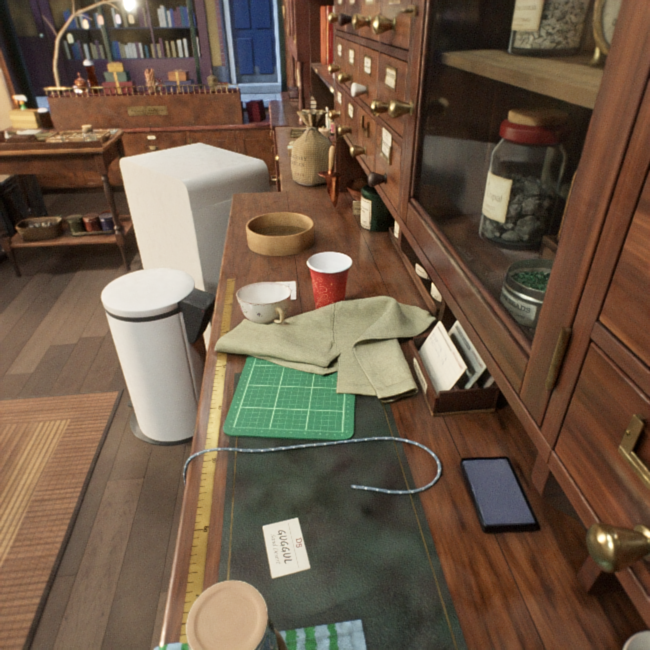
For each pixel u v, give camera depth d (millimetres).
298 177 1730
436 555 522
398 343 828
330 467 624
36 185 3778
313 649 444
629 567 285
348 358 801
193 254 1912
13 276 3067
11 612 1348
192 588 495
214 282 1989
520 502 564
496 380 448
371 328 846
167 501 1654
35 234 2977
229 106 4160
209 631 350
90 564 1468
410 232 711
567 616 469
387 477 610
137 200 2078
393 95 750
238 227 1311
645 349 260
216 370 793
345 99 1229
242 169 1906
